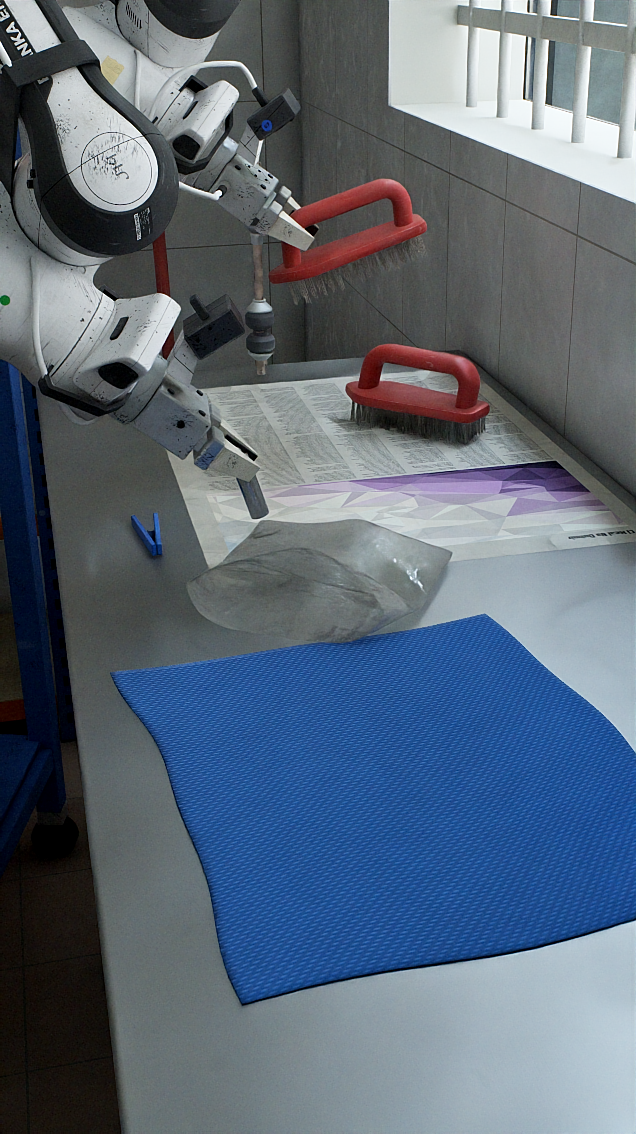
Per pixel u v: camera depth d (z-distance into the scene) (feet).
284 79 7.935
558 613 3.335
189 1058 2.027
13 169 3.173
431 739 2.814
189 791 2.651
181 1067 2.011
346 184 7.106
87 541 3.780
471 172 5.173
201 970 2.197
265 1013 2.108
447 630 3.253
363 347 7.116
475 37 5.930
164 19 4.030
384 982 2.166
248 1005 2.124
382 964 2.198
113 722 2.899
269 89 7.939
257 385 5.086
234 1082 1.983
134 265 8.173
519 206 4.722
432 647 3.177
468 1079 1.982
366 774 2.699
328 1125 1.910
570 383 4.440
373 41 6.318
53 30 2.997
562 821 2.548
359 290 7.071
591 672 3.066
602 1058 2.016
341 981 2.169
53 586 7.619
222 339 3.366
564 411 4.514
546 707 2.923
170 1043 2.054
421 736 2.825
